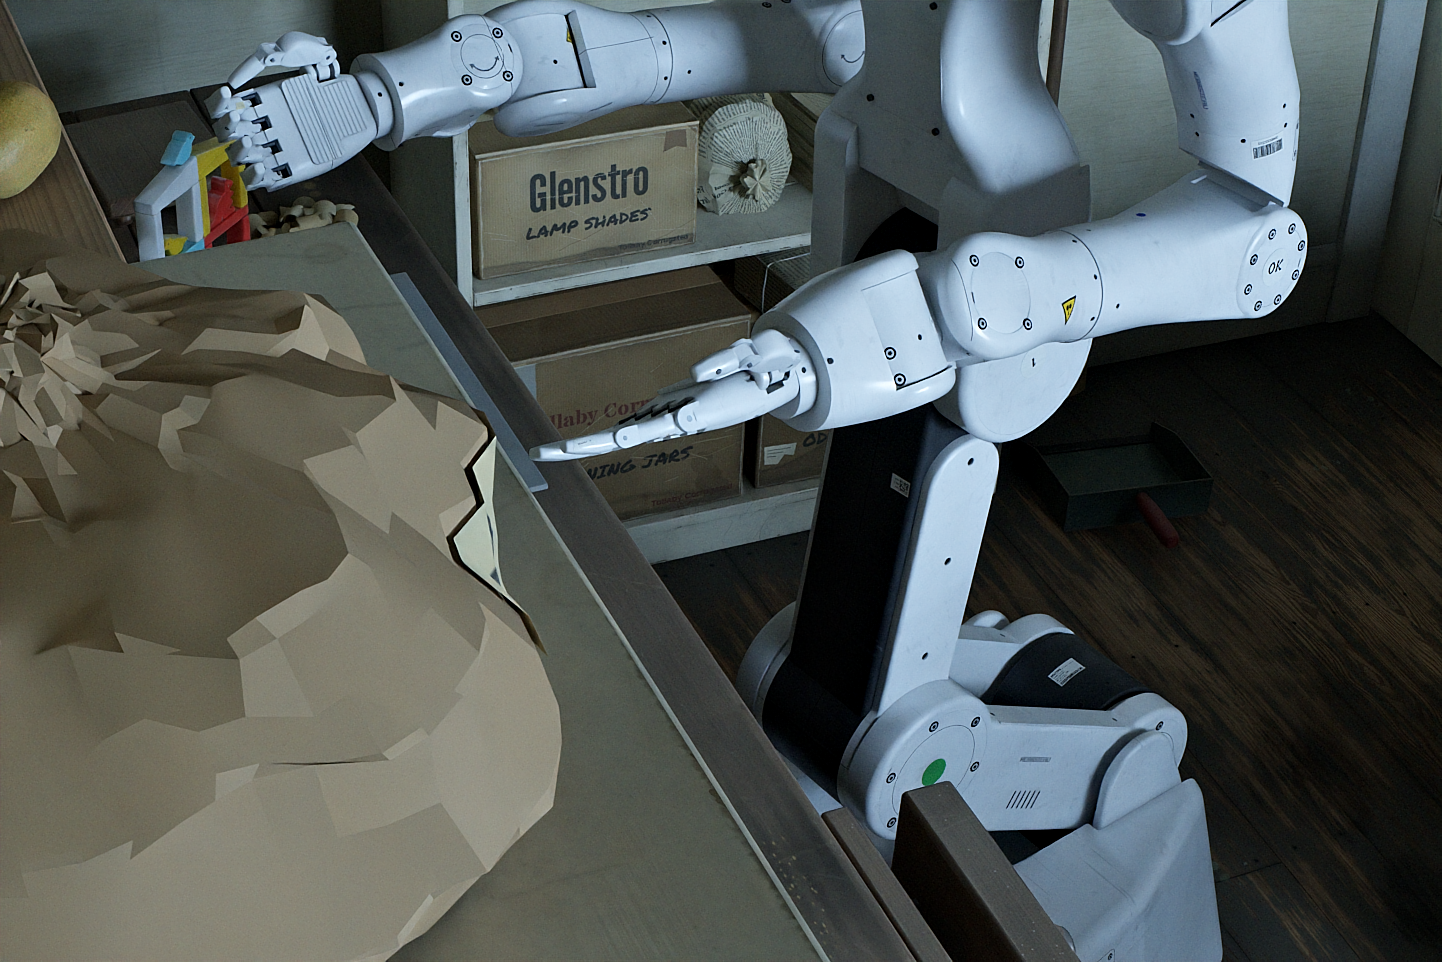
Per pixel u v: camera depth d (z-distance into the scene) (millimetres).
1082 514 3194
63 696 337
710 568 3193
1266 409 3431
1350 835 2695
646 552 3190
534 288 2851
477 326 2035
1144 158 3327
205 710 336
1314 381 3488
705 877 382
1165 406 3449
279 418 375
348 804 342
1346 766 2791
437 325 2030
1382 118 3375
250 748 337
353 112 1698
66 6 2730
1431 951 2534
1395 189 3491
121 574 344
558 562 452
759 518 3209
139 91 2831
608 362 2971
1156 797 2230
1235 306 1552
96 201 889
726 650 3051
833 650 2004
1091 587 3108
